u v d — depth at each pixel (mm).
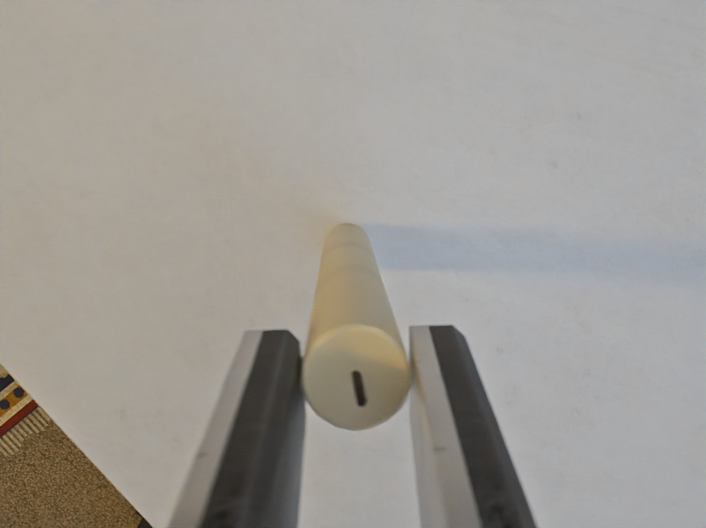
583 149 286
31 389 300
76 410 302
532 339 298
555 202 289
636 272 294
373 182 287
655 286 295
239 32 278
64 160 285
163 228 290
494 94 282
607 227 291
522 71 281
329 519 311
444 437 70
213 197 288
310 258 292
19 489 1175
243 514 60
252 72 280
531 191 289
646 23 278
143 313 295
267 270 293
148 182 287
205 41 278
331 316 102
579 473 308
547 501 310
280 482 73
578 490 309
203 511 61
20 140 284
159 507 309
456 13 277
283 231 290
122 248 291
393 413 95
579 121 284
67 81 280
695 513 312
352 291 118
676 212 290
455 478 64
